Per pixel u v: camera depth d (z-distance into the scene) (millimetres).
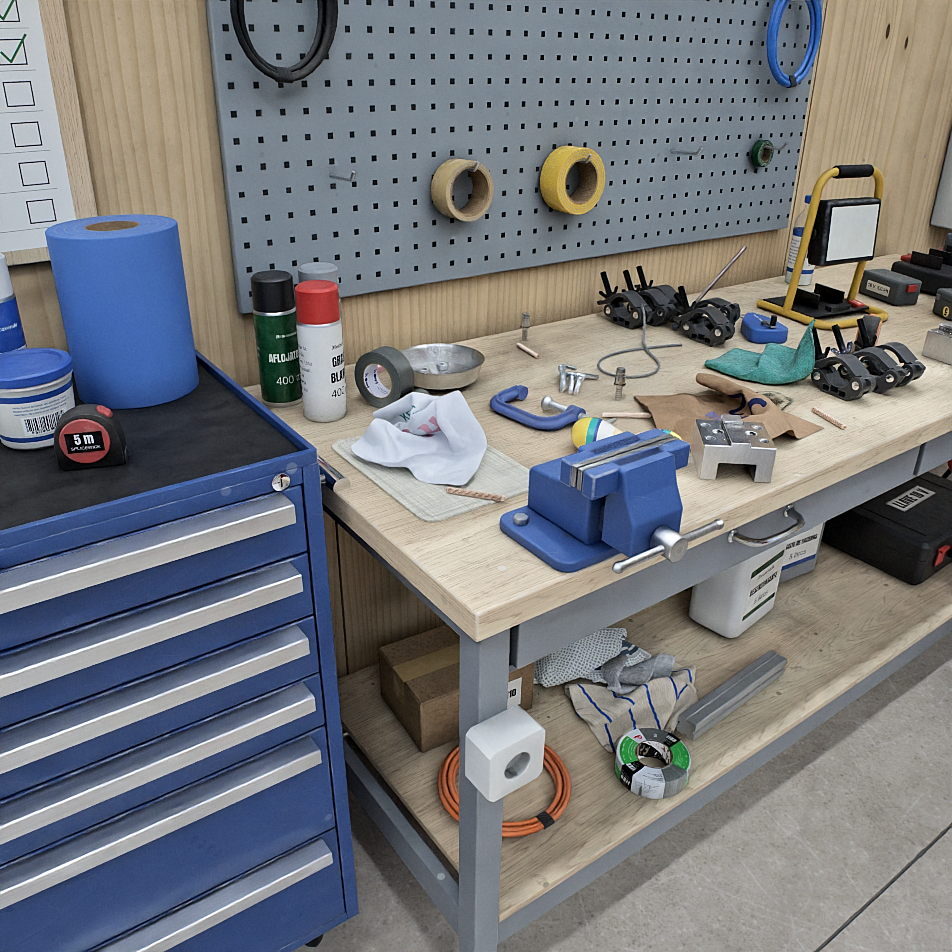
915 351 1601
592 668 1691
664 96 1657
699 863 1595
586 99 1550
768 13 1734
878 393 1395
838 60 1957
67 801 907
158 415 1068
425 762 1495
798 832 1660
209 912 1112
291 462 949
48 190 1100
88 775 939
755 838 1647
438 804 1412
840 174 1646
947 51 2206
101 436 916
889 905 1511
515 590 878
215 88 1178
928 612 1912
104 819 987
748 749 1532
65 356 981
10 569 808
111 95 1114
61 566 816
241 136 1216
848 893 1535
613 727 1574
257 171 1250
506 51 1414
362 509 1023
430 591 913
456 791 1415
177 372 1105
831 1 1864
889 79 2102
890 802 1727
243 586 954
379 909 1500
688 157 1761
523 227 1581
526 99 1474
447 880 1299
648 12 1553
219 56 1154
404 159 1383
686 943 1447
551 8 1431
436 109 1381
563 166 1507
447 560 926
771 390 1400
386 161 1366
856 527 2081
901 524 2028
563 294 1735
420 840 1365
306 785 1167
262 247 1301
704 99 1723
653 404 1287
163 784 1019
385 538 973
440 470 1109
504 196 1528
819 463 1157
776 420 1199
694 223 1851
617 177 1668
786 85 1787
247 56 1134
